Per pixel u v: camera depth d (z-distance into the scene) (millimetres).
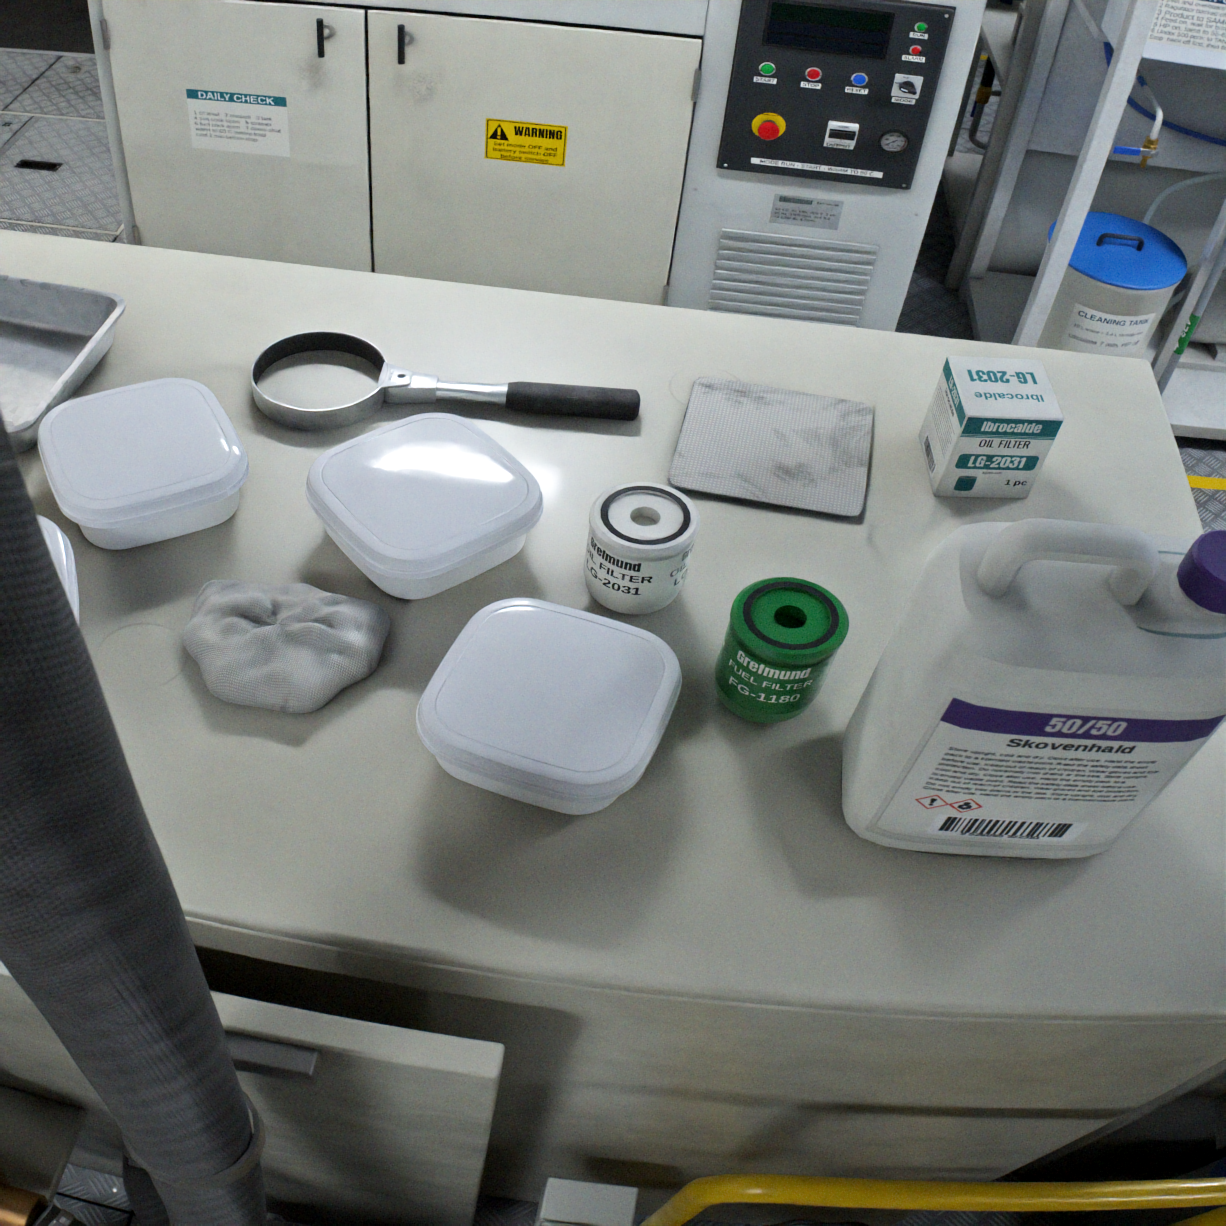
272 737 829
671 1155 1002
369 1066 675
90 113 3873
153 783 791
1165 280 2473
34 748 291
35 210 3400
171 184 2654
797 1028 702
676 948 699
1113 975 664
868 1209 1131
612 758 750
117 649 886
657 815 783
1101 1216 1168
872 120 2285
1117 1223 1111
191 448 976
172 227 2729
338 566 965
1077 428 1112
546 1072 840
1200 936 681
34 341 1183
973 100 4116
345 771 808
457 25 2309
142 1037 427
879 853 754
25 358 1162
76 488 935
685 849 761
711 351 1201
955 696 638
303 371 1162
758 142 2357
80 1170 1377
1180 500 1031
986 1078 746
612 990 693
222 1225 669
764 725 845
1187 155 2775
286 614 878
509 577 961
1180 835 750
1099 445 1092
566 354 1192
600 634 835
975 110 3428
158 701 849
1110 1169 1340
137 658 880
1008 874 735
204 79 2473
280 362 1172
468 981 715
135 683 861
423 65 2374
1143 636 616
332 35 2360
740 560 979
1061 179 2939
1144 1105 1137
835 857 753
